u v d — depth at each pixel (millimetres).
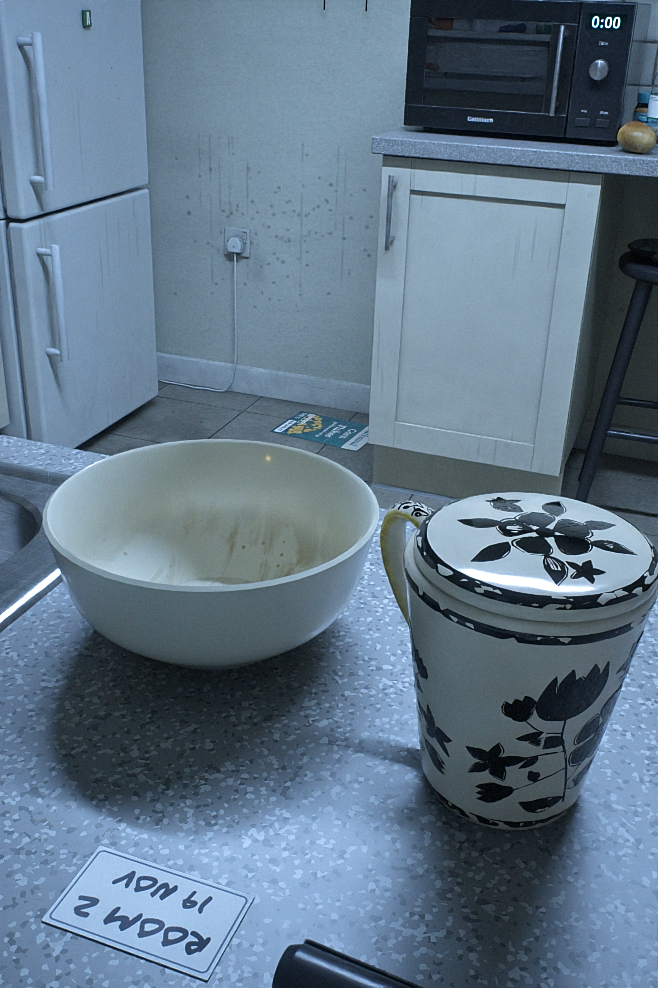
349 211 2994
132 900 337
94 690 439
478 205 2287
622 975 318
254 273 3183
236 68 2940
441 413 2524
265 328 3248
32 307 2505
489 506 367
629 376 2900
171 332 3377
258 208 3091
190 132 3069
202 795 383
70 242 2601
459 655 334
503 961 321
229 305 3260
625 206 2720
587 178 2175
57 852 355
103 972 313
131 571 498
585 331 2413
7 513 605
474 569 328
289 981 295
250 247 3152
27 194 2403
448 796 375
